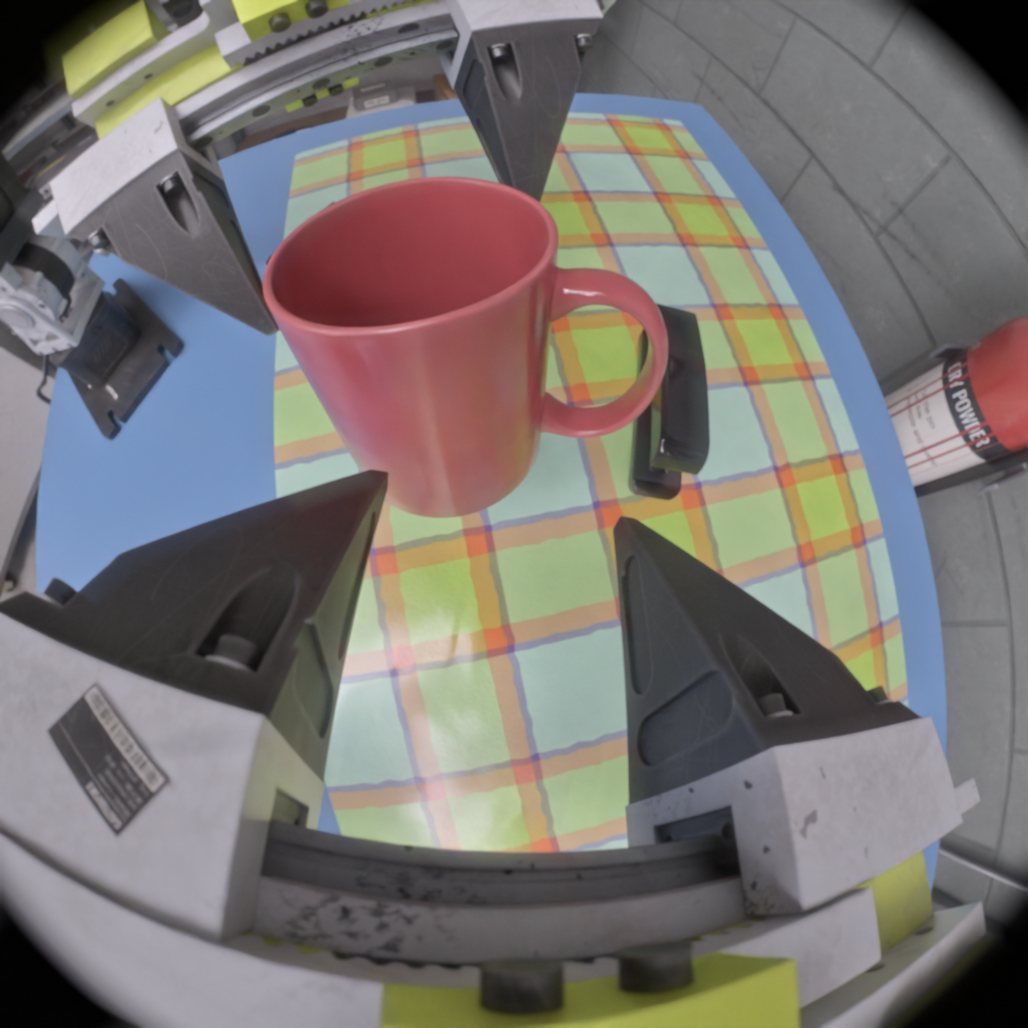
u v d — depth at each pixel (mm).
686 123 443
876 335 516
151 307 355
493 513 322
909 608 319
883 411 360
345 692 293
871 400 361
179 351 341
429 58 1173
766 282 381
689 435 269
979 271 295
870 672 306
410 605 308
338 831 270
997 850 265
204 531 55
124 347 323
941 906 315
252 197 388
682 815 52
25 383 825
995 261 265
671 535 324
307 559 56
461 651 303
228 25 53
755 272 383
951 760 414
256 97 76
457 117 423
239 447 327
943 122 232
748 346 362
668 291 370
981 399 273
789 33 360
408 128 415
